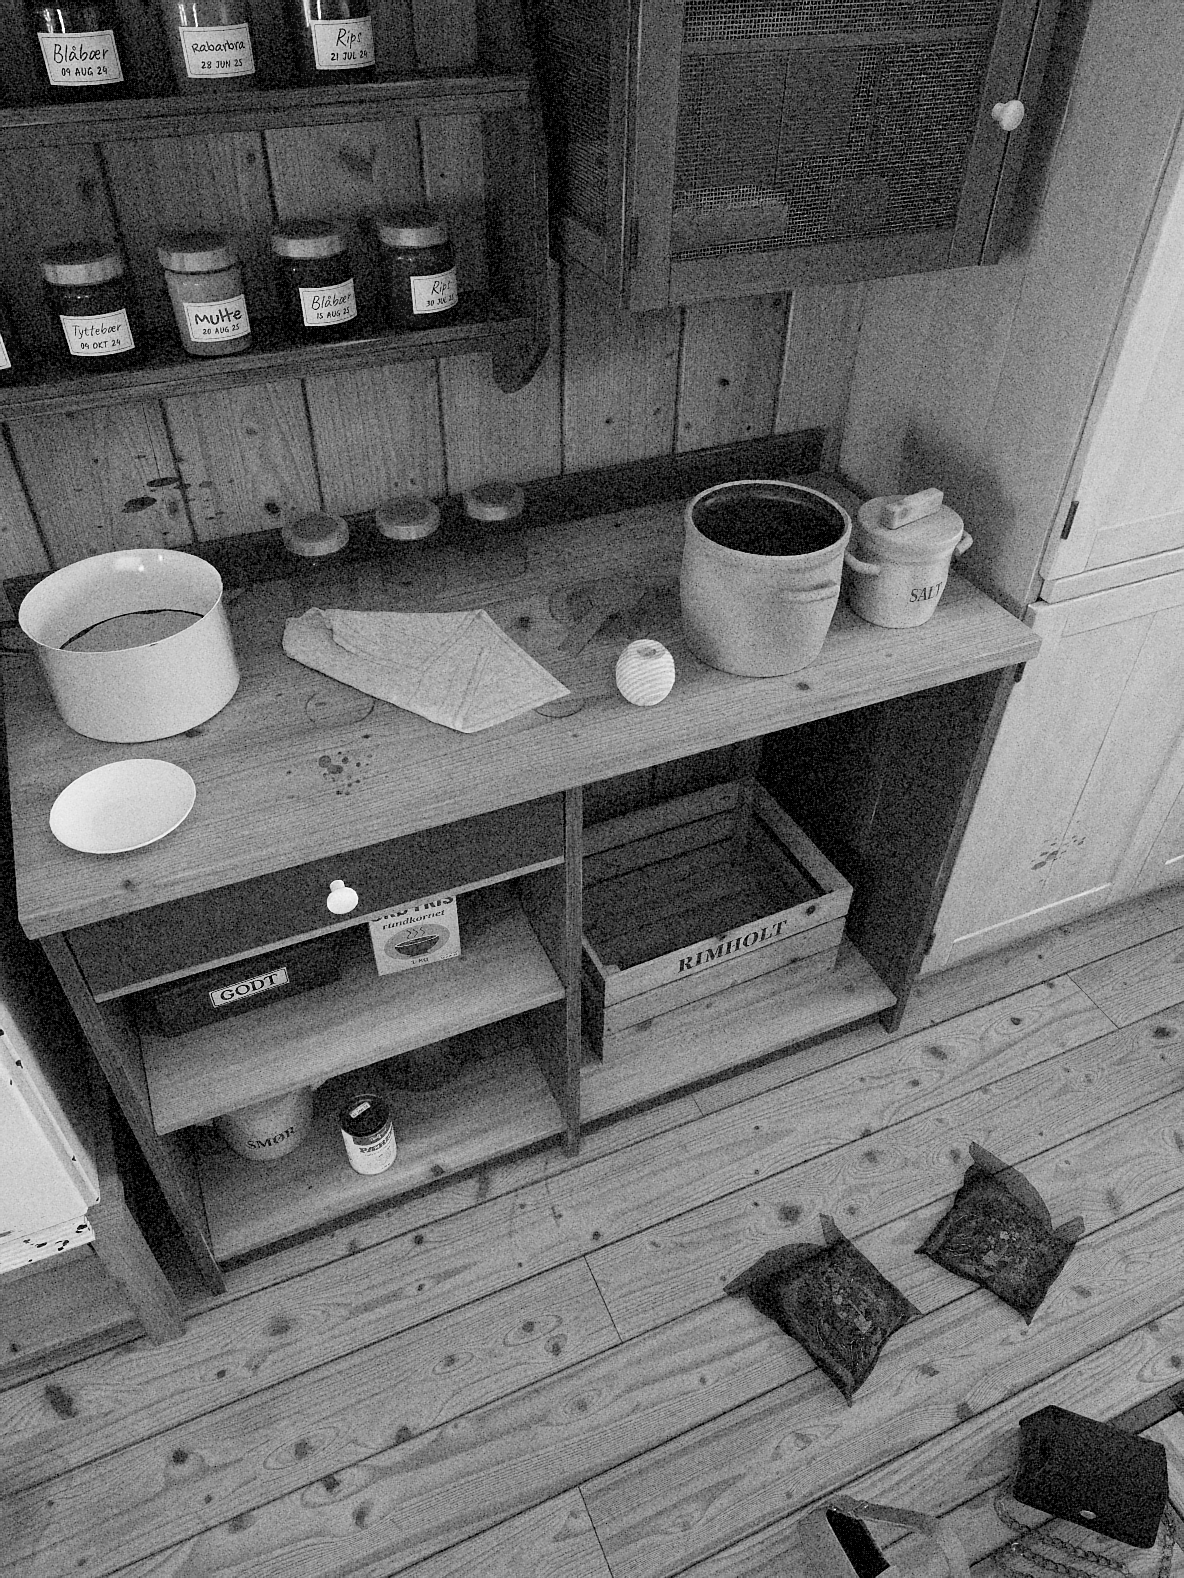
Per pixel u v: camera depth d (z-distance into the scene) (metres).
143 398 1.160
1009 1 1.101
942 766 1.642
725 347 1.590
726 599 1.282
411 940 1.506
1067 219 1.264
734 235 1.147
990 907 1.952
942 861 1.705
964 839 1.761
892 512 1.351
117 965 1.160
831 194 1.282
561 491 1.605
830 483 1.745
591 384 1.541
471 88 1.104
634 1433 1.503
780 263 1.179
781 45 1.087
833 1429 1.508
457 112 1.113
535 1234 1.712
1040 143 1.271
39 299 1.210
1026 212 1.315
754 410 1.676
